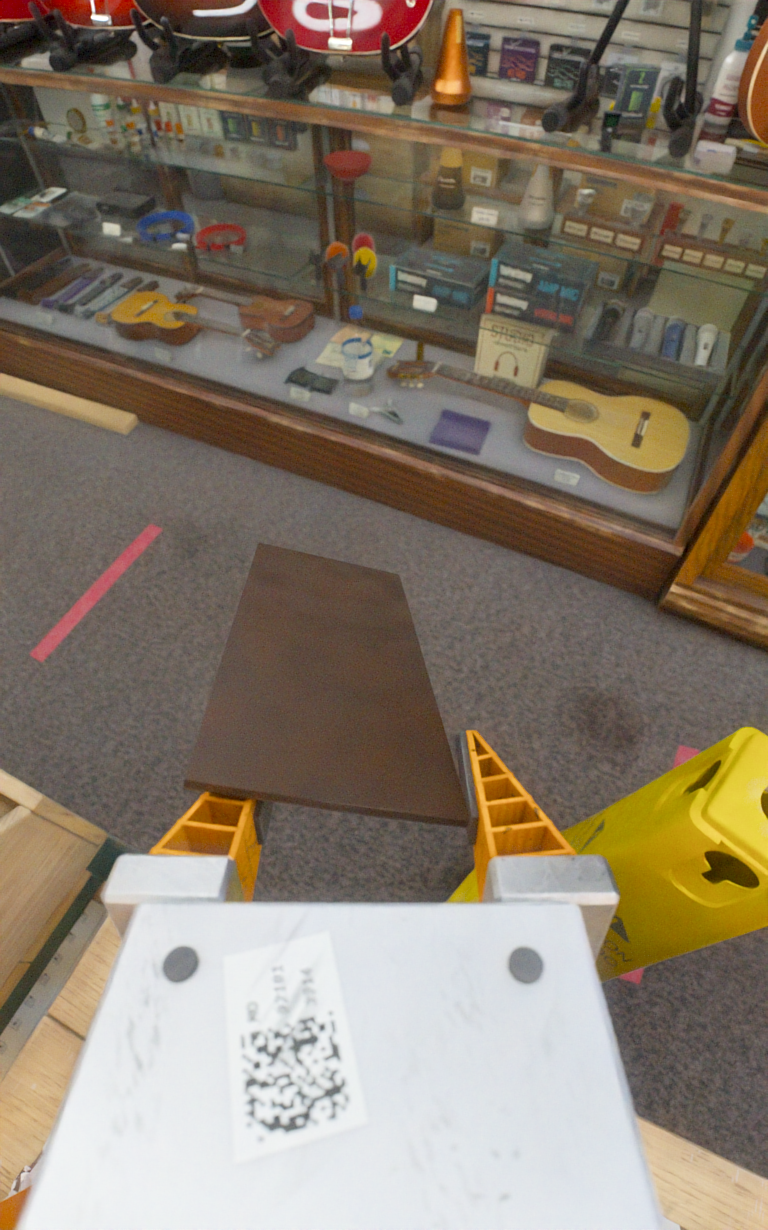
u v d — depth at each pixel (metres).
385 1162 0.076
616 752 1.395
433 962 0.099
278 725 0.167
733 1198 0.356
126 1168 0.074
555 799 1.333
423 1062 0.086
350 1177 0.074
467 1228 0.070
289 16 1.097
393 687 0.204
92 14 1.246
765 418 1.177
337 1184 0.074
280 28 1.111
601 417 1.546
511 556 1.723
